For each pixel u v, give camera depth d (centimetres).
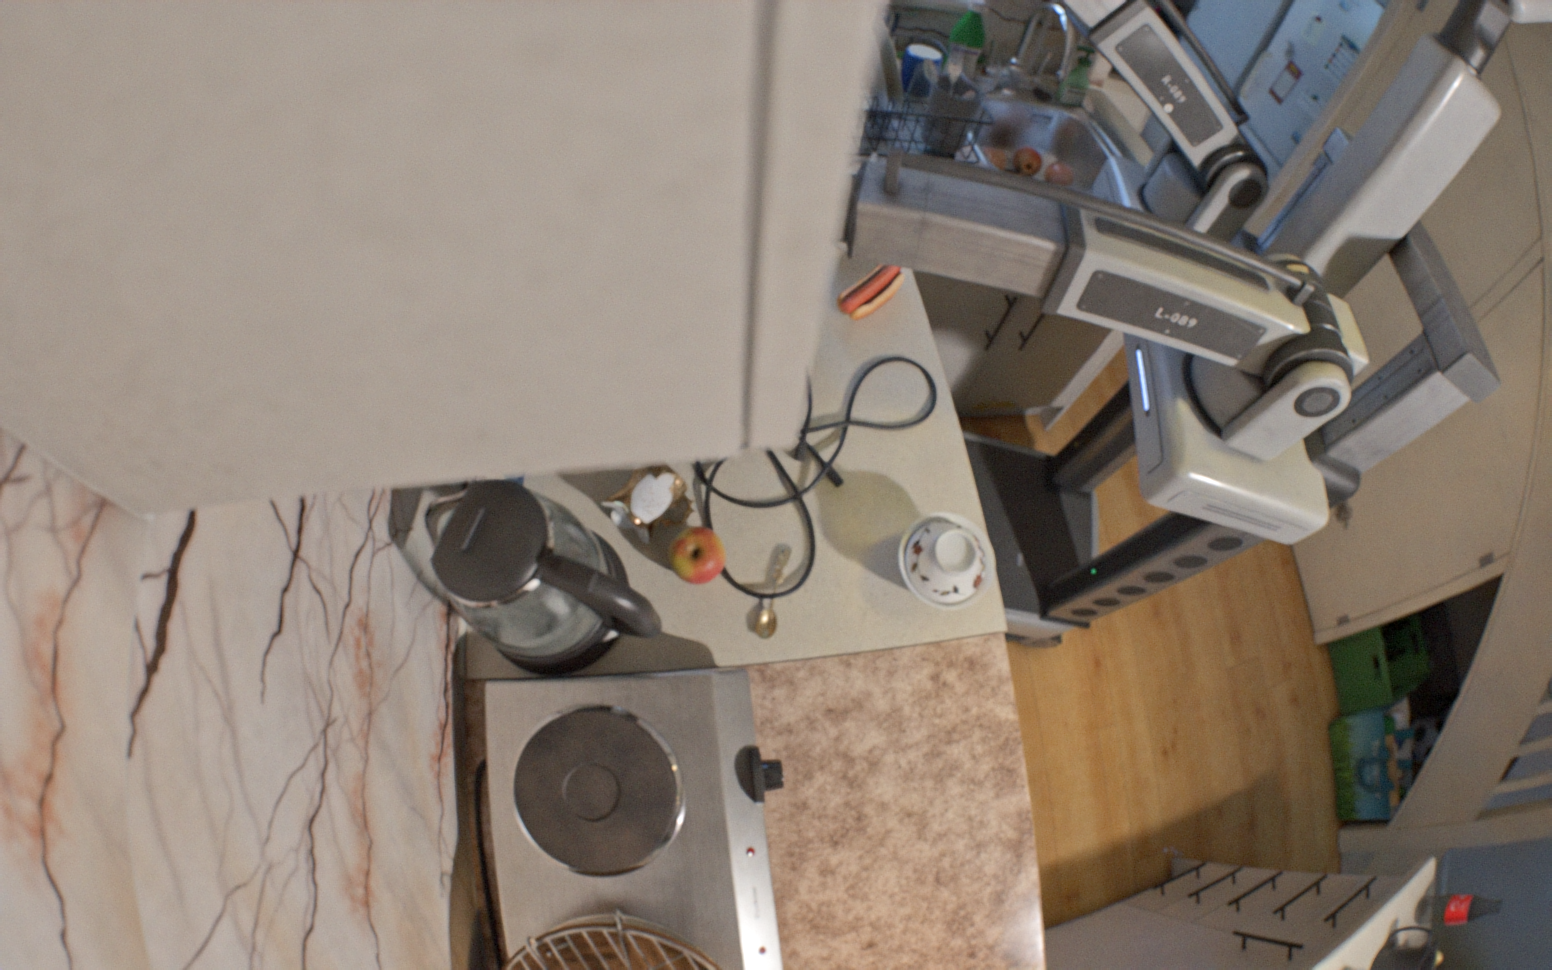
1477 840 64.2
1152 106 51.5
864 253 51.4
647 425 18.8
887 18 103.7
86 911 8.7
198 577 23.1
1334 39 108.3
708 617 63.4
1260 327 41.8
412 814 42.5
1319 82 126.0
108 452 13.8
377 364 13.8
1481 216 67.3
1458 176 70.9
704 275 12.9
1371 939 43.4
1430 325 35.5
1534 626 62.0
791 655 62.3
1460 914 32.0
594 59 7.7
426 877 41.5
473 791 54.3
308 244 9.6
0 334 6.8
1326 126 116.5
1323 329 38.9
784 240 12.4
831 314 80.5
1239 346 44.9
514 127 8.6
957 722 60.3
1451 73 18.5
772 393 18.2
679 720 53.8
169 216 7.4
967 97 84.5
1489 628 79.3
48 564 12.4
